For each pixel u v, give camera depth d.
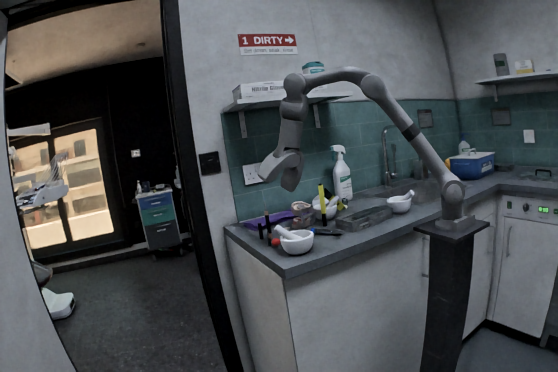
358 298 0.942
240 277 1.257
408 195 1.088
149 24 2.825
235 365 1.431
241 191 1.376
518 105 1.487
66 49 2.681
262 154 1.401
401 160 1.756
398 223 1.004
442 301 0.776
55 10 0.977
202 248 1.321
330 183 1.559
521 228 1.176
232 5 1.278
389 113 0.773
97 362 1.693
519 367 1.018
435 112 1.872
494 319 1.355
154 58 3.976
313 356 0.895
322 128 1.514
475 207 1.202
